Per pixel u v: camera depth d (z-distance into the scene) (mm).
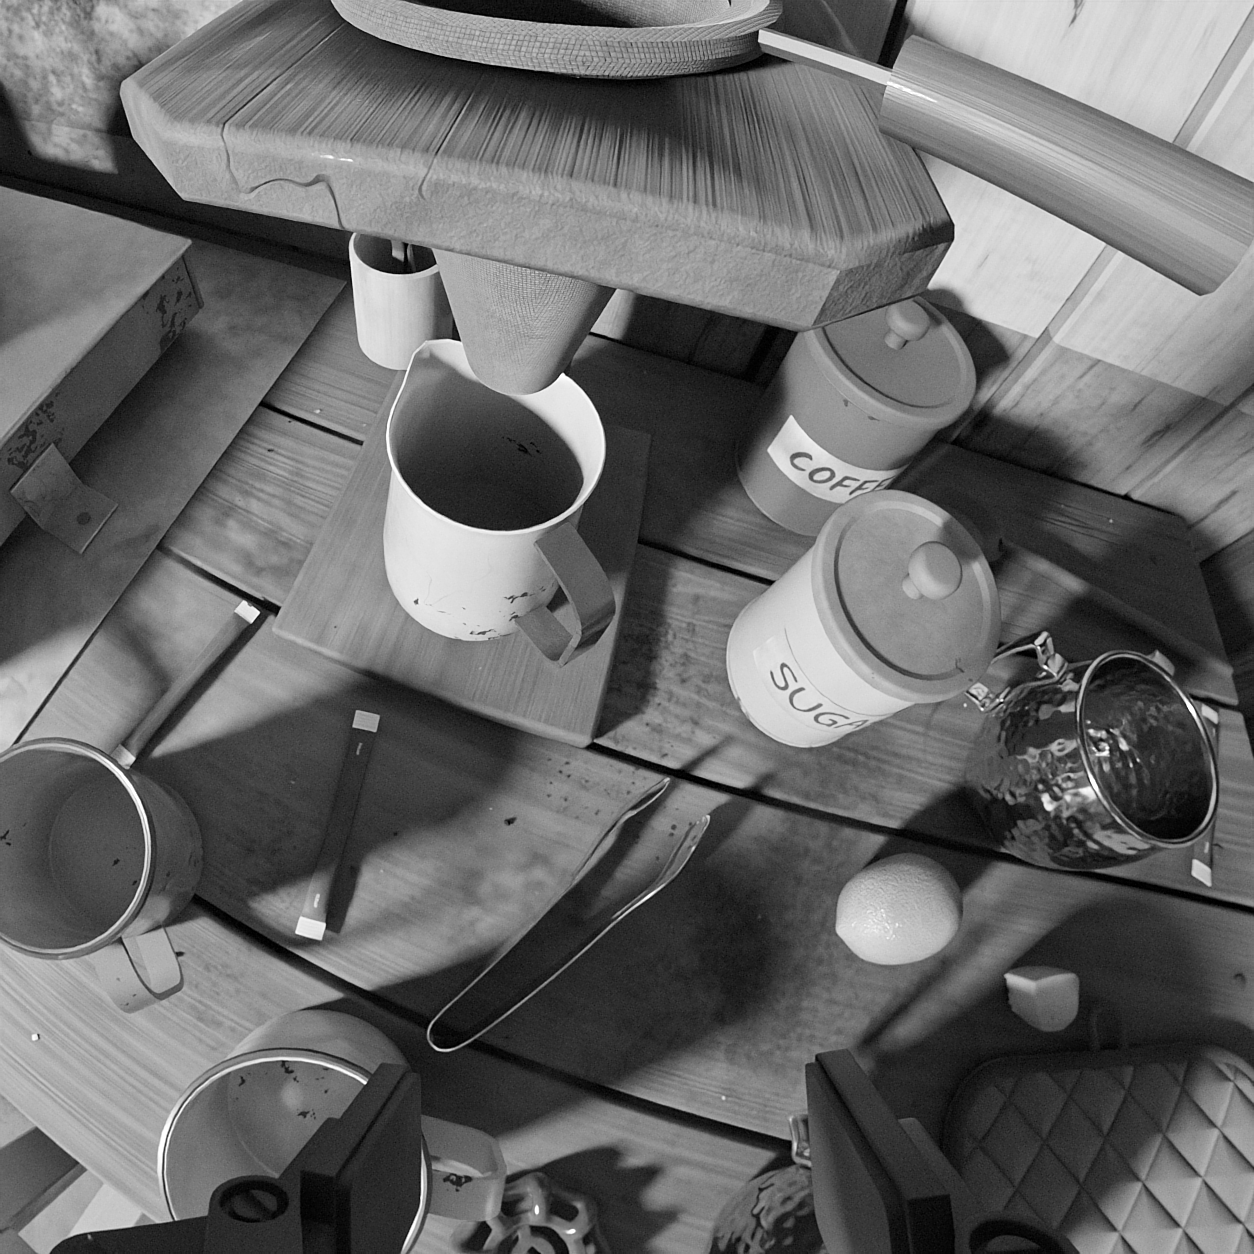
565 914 207
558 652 248
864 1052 129
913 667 172
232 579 349
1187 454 232
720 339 406
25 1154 156
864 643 183
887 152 80
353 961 203
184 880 212
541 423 287
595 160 82
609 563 313
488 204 85
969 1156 83
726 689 269
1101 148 51
